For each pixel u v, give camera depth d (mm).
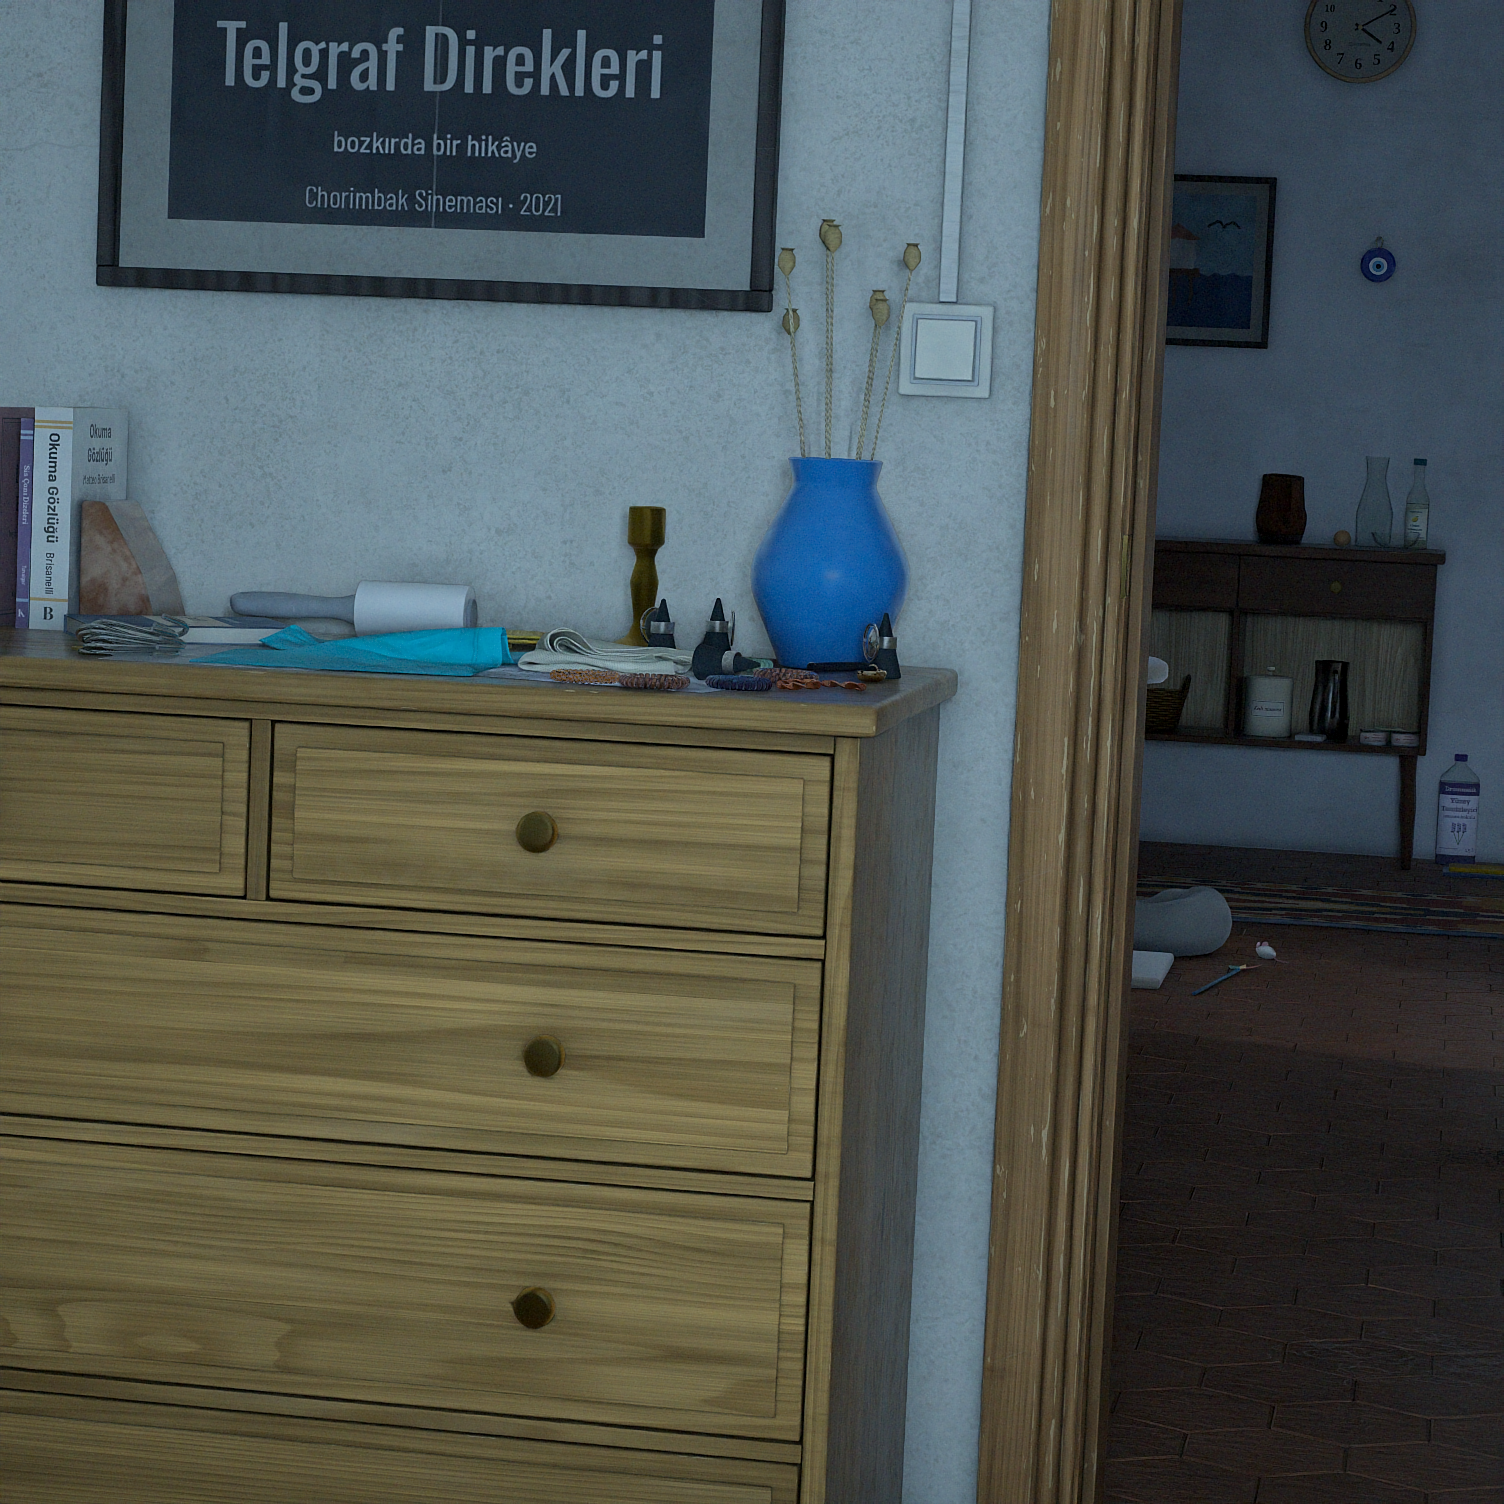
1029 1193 3386
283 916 3031
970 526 3369
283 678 2996
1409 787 9794
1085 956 3372
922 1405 3441
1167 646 10164
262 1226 3052
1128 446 3338
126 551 3361
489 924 3000
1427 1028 7230
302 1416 3069
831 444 3386
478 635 3140
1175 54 3394
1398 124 9964
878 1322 3228
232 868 3035
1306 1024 7218
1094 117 3300
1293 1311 4872
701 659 3074
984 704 3380
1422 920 8777
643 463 3419
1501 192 9930
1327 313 10037
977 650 3377
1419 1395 4475
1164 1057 6772
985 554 3369
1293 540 9855
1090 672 3343
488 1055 3005
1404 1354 4671
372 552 3472
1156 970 7669
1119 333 3321
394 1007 3017
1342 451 10058
